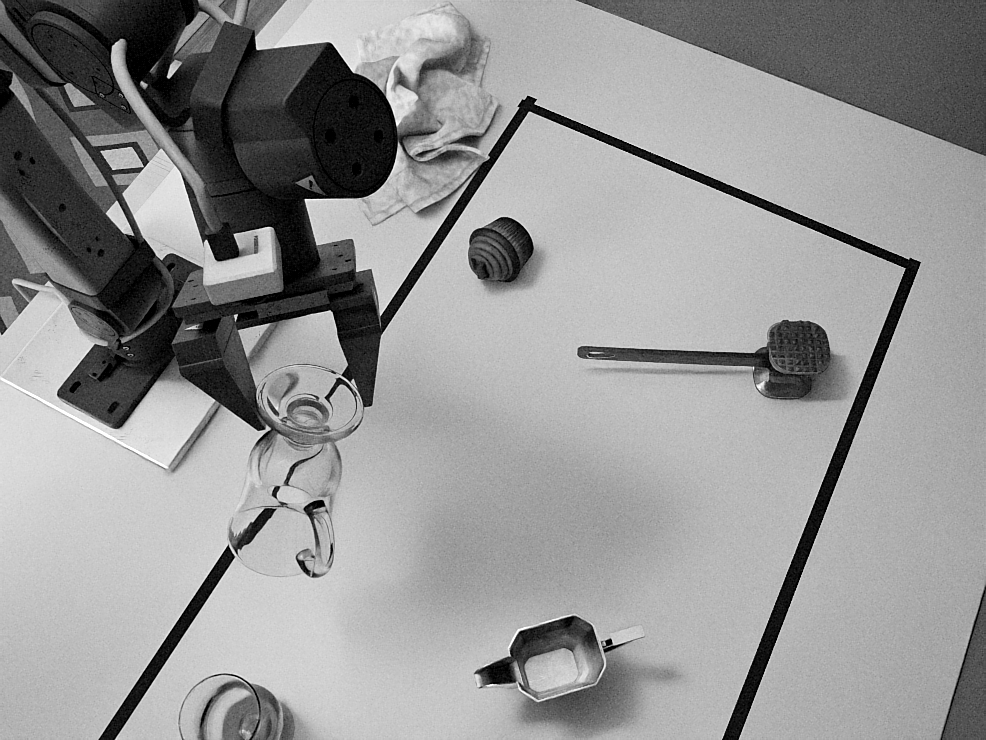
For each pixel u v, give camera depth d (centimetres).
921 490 90.1
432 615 84.6
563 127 108.9
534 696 74.1
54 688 81.7
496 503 89.2
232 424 92.6
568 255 101.3
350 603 85.1
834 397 94.3
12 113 64.9
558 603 85.2
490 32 115.3
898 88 105.7
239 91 44.4
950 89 102.6
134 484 89.8
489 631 84.1
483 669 74.3
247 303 47.4
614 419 93.1
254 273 45.0
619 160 106.9
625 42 114.7
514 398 94.0
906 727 80.8
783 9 104.4
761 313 98.4
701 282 100.0
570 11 116.9
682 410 93.5
